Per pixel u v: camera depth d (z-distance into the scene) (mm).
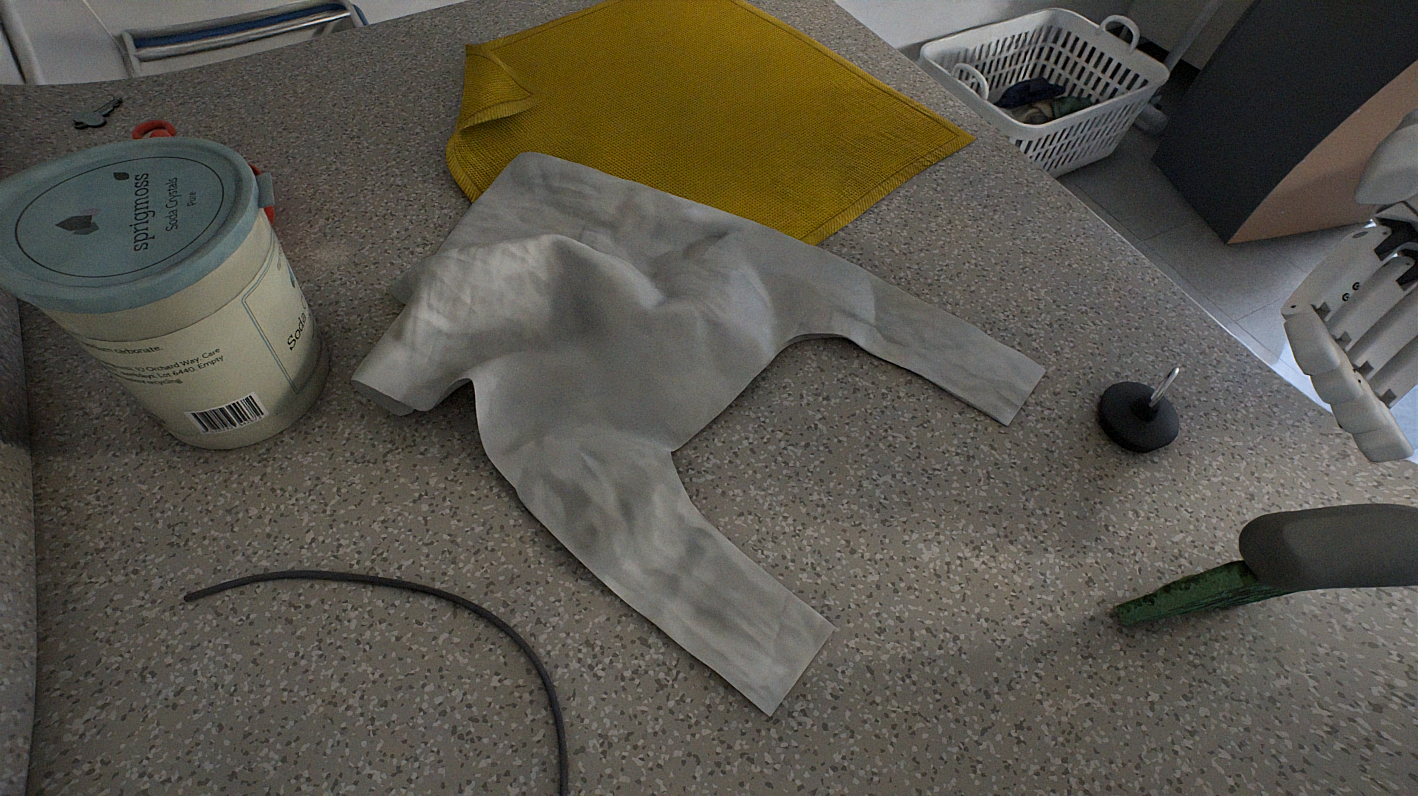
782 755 332
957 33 2054
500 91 576
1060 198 551
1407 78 1567
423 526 389
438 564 377
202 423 386
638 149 566
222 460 407
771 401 440
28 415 420
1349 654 364
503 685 345
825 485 409
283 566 374
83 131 566
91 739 326
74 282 310
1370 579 281
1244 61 1772
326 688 342
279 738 329
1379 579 282
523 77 615
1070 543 393
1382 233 347
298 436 417
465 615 363
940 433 430
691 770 327
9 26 770
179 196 342
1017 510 404
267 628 356
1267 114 1734
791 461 417
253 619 358
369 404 431
